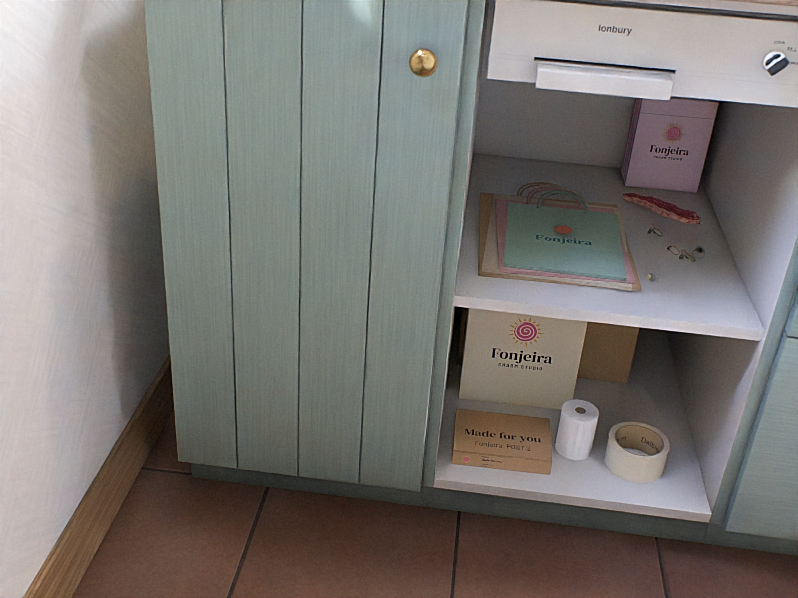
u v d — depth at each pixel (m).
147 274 1.583
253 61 1.171
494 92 1.755
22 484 1.206
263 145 1.225
